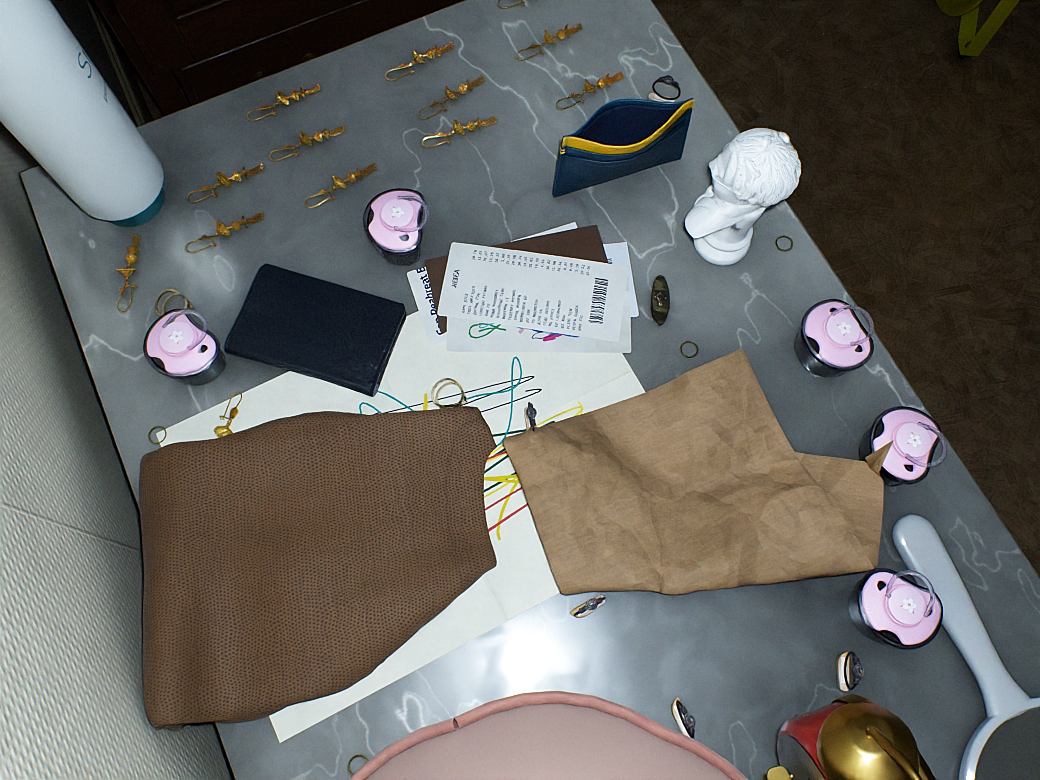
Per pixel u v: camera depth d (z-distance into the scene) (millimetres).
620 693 510
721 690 511
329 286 583
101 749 403
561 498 523
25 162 723
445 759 297
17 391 495
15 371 505
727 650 518
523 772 276
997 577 533
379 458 541
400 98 643
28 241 637
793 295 593
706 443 547
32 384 521
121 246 602
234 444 537
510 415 564
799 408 567
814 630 522
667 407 554
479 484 547
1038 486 1430
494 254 599
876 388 572
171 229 606
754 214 540
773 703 509
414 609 504
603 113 570
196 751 512
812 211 1593
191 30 1242
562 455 532
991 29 1601
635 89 647
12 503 428
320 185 619
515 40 660
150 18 1193
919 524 533
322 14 1357
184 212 611
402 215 568
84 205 566
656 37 662
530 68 652
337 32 1400
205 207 612
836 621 524
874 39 1718
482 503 544
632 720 319
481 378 572
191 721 470
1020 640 521
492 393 569
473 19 667
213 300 589
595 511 523
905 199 1602
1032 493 1426
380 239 571
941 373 1492
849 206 1596
